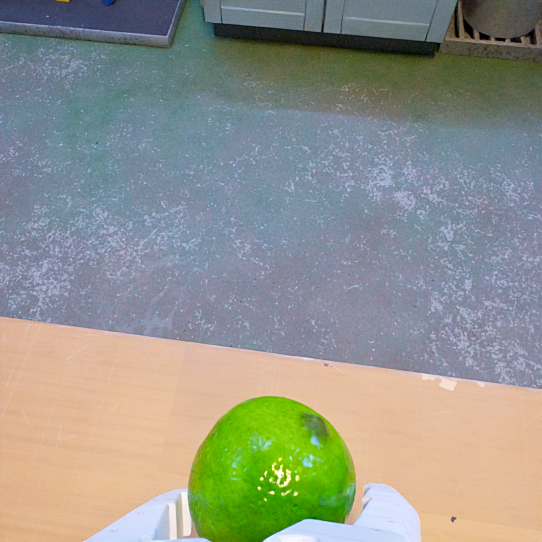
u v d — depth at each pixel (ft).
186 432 0.622
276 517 0.377
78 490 0.593
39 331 0.685
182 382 0.652
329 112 4.261
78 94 4.376
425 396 0.641
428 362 3.245
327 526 0.274
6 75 4.491
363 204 3.820
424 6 4.004
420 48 4.524
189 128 4.187
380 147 4.079
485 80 4.426
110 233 3.714
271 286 3.504
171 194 3.874
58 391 0.647
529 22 4.323
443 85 4.401
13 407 0.638
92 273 3.560
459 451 0.610
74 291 3.495
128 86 4.418
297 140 4.119
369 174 3.953
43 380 0.654
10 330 0.686
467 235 3.687
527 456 0.607
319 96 4.348
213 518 0.394
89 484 0.596
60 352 0.671
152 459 0.608
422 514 0.579
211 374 0.656
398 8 4.049
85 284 3.520
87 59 4.581
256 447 0.394
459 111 4.257
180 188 3.900
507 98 4.324
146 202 3.841
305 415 0.424
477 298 3.452
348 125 4.191
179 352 0.670
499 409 0.633
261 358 0.666
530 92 4.355
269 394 0.644
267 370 0.658
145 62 4.558
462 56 4.570
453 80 4.428
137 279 3.536
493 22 4.344
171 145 4.102
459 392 0.643
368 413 0.632
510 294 3.465
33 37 4.725
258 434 0.402
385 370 0.660
